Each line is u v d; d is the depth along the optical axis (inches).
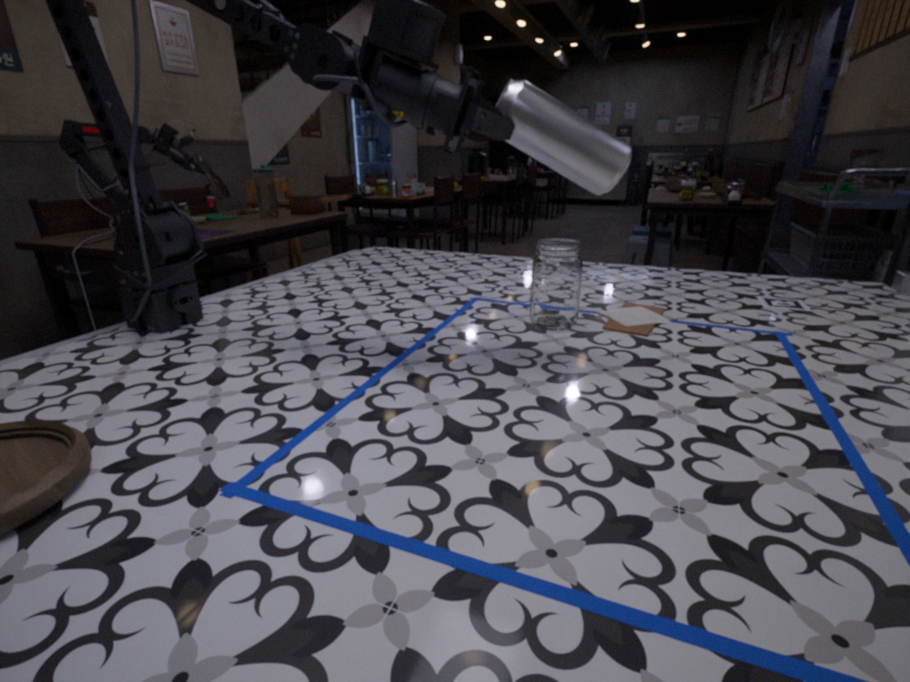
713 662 10.56
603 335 29.40
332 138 219.26
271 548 13.77
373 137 227.72
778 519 14.61
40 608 12.02
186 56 108.65
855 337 28.60
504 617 11.64
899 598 12.00
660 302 35.66
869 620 11.45
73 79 89.00
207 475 16.95
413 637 11.18
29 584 12.70
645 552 13.47
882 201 62.71
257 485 16.41
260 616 11.74
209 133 117.17
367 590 12.40
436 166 243.78
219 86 118.02
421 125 22.32
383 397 22.23
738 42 326.43
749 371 24.39
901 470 16.76
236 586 12.57
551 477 16.63
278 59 144.21
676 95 349.96
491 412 20.84
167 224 29.22
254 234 78.27
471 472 16.94
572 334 29.62
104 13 92.33
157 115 104.59
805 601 11.95
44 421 18.34
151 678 10.37
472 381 23.69
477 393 22.50
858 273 77.33
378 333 30.18
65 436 17.95
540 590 12.33
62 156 88.89
